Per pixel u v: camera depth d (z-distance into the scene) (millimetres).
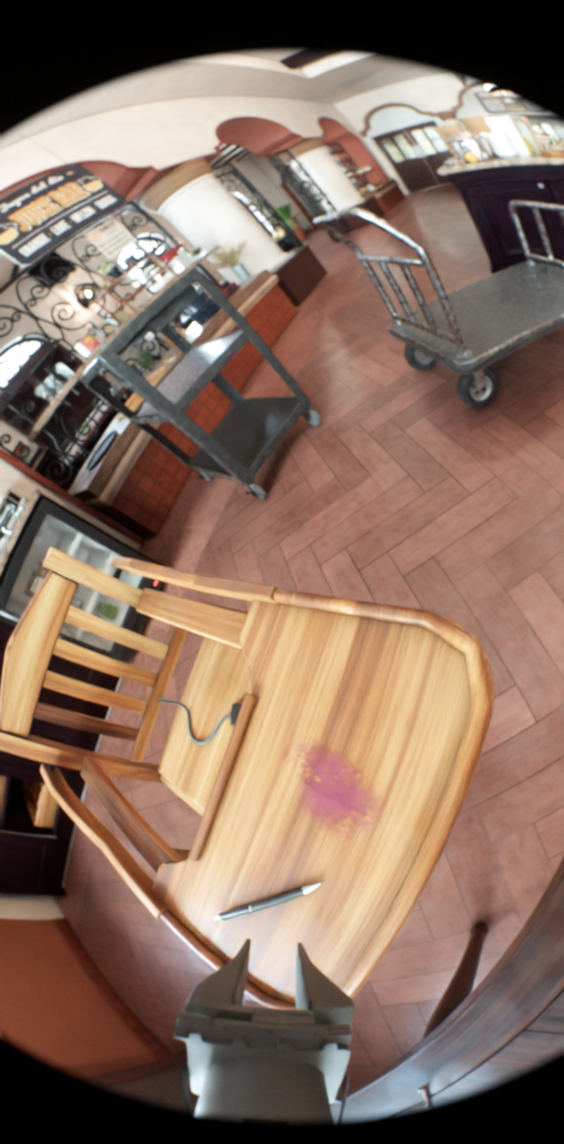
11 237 786
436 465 1263
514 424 1120
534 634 843
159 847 345
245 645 380
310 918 211
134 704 610
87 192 943
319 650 325
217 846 290
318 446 1715
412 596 1116
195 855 289
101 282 3660
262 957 206
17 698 435
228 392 2006
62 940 1121
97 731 551
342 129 2910
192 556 1936
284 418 1650
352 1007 80
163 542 2214
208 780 582
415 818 215
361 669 294
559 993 74
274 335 2767
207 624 453
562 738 686
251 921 232
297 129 2161
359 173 3712
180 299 1077
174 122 1093
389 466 1396
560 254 1083
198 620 467
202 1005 75
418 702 255
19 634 439
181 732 668
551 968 96
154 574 493
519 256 1284
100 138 790
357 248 994
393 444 1434
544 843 584
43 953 905
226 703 634
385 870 206
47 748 464
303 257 2913
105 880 1315
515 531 987
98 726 553
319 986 100
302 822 260
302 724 303
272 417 1722
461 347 979
